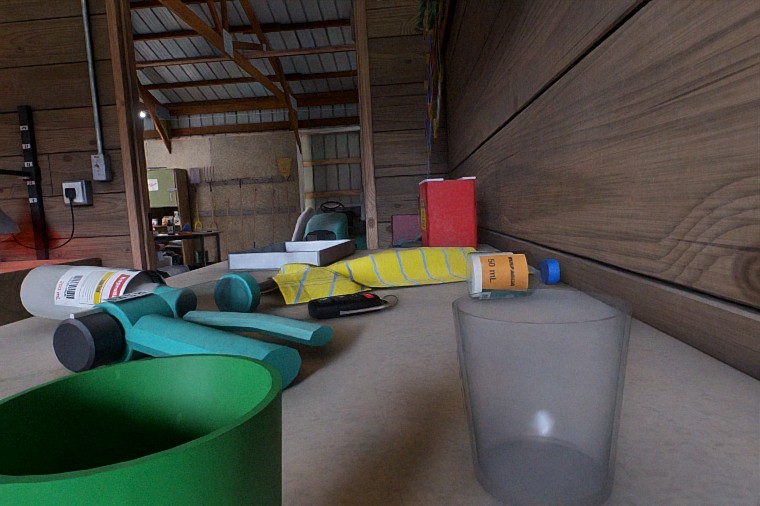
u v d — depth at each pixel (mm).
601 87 384
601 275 402
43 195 2056
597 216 405
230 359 89
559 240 513
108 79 1982
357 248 6414
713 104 245
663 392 206
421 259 561
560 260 512
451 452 165
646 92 313
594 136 403
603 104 382
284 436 184
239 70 7859
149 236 2102
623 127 348
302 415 202
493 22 834
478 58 1027
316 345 278
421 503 138
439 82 1120
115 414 87
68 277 380
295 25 6787
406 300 438
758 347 220
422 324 346
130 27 2050
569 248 481
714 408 188
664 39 288
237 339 239
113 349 267
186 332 254
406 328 337
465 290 473
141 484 52
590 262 431
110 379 87
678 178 280
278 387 72
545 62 529
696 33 256
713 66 243
